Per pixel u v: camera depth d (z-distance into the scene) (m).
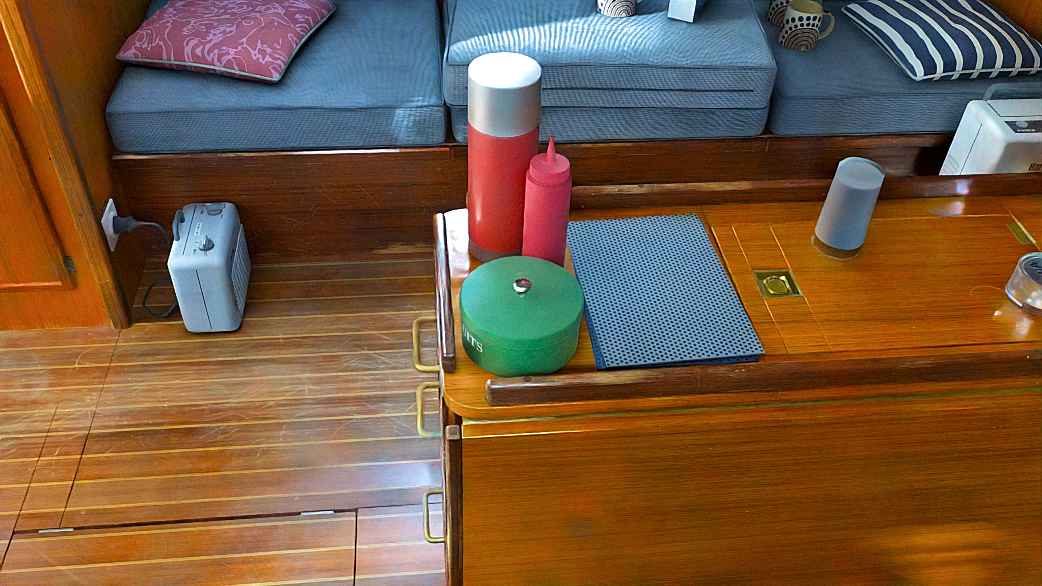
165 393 1.933
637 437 1.020
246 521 1.709
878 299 1.150
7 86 1.668
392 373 2.000
